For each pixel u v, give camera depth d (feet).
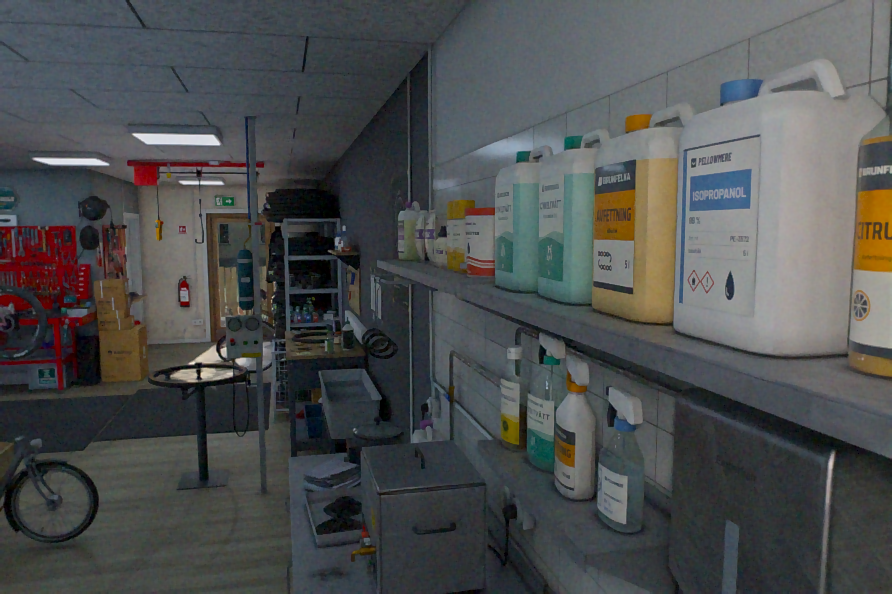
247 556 12.290
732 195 2.146
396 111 11.871
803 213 1.958
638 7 3.863
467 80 7.399
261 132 16.757
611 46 4.194
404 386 11.869
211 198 35.466
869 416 1.457
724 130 2.179
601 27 4.314
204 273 35.731
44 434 19.599
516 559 6.013
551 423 4.284
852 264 2.010
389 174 12.815
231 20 7.787
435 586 5.512
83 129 15.899
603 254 3.076
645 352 2.380
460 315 7.884
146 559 12.147
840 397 1.545
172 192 34.975
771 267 2.007
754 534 2.409
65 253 25.972
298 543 6.548
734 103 2.169
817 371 1.831
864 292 1.774
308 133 17.004
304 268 28.897
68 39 8.432
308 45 8.893
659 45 3.664
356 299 18.678
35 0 6.972
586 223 3.392
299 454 17.965
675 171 2.669
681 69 3.428
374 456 6.135
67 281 26.092
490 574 5.944
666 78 3.565
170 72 10.308
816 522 2.118
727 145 2.162
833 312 2.013
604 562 3.465
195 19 7.728
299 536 6.700
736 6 3.032
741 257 2.112
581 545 3.311
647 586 3.543
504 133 6.242
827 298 2.003
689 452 2.796
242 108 13.441
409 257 8.480
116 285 26.226
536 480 4.184
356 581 5.831
